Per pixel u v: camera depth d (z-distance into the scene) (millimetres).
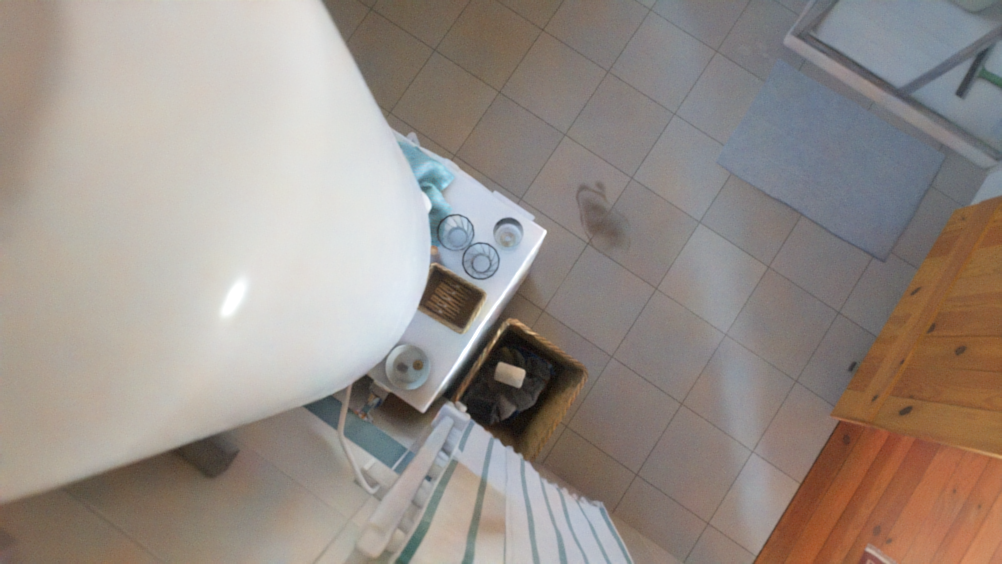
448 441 1228
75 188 258
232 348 313
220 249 287
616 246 2336
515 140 2381
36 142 253
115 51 265
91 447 294
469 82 2407
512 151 2377
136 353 280
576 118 2389
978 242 2059
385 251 523
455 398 1824
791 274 2321
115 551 471
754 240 2336
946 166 2362
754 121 2379
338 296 430
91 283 267
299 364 444
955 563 2209
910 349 2028
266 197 296
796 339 2296
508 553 736
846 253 2329
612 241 2337
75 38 259
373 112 488
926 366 1927
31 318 262
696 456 2253
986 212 2109
